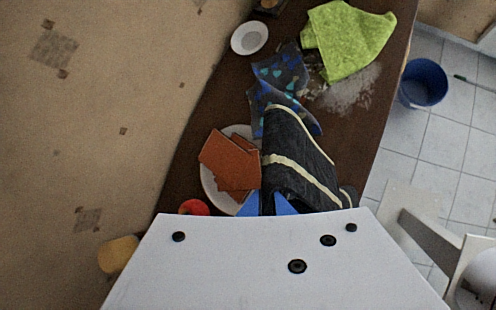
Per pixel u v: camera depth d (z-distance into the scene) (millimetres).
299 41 534
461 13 1290
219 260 62
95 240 229
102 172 249
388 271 70
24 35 117
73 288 176
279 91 465
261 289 55
